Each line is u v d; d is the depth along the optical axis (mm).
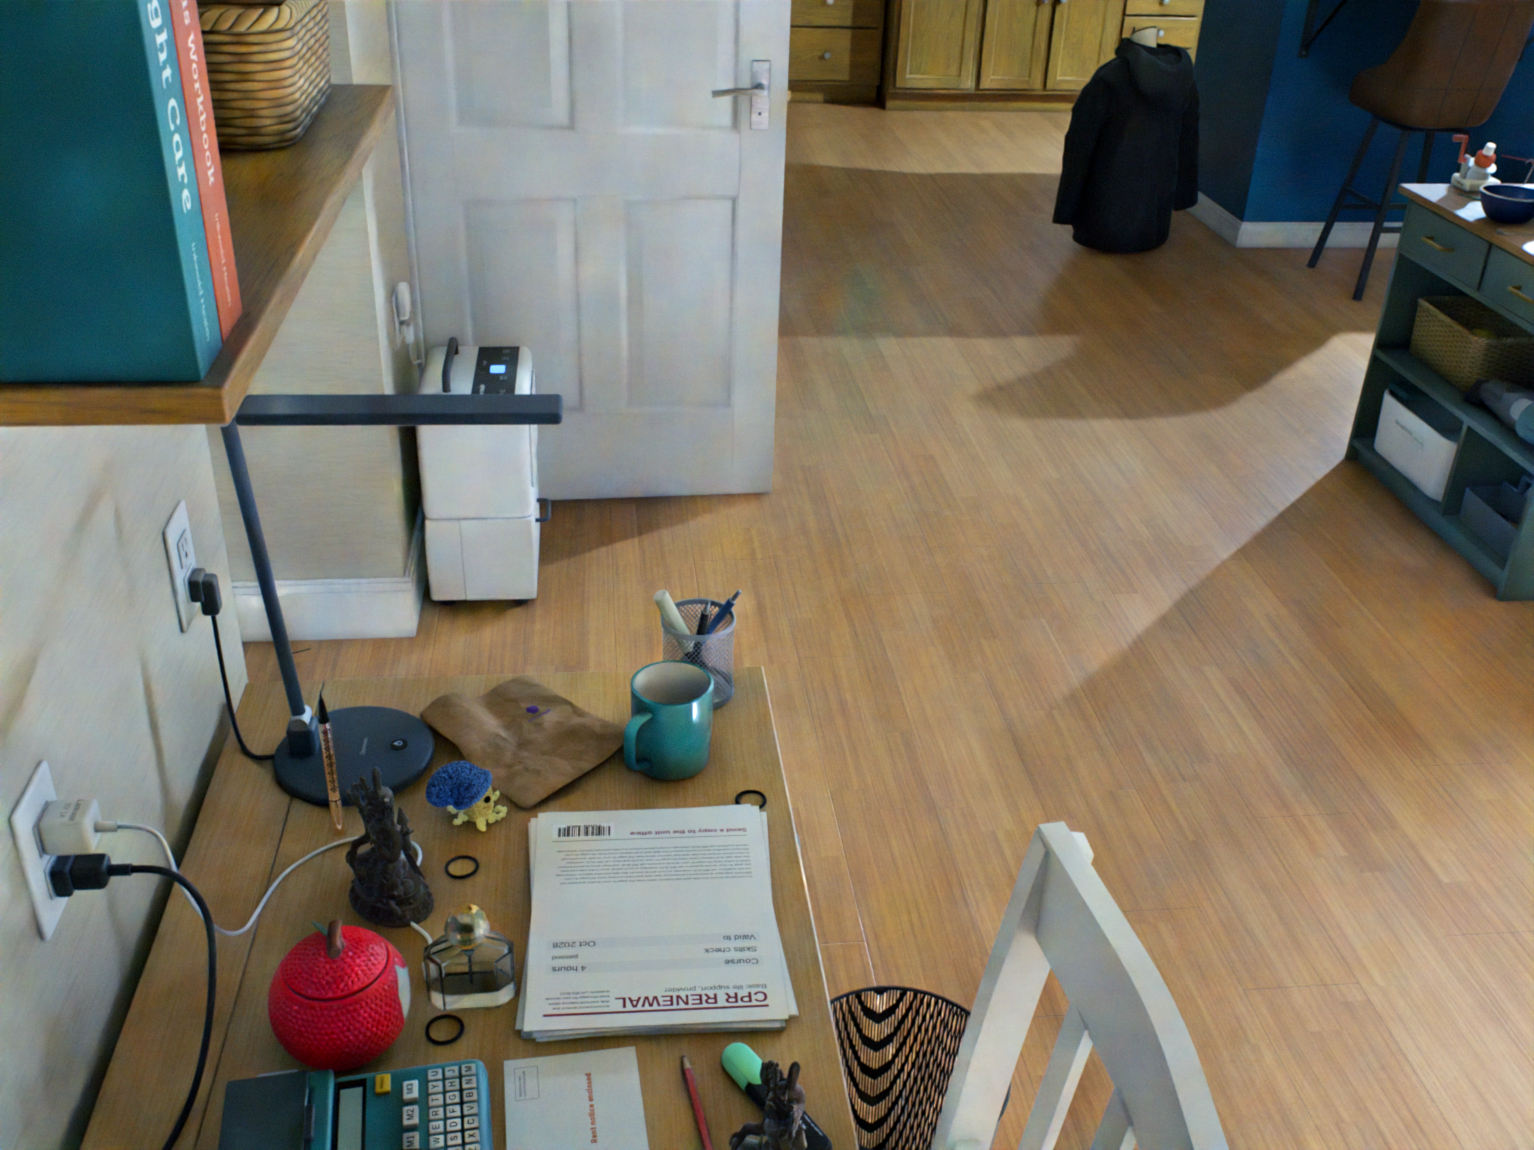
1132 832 2623
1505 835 2650
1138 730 2903
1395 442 3869
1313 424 4308
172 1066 1149
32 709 1059
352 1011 1106
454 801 1413
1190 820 2658
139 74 620
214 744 1549
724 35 3209
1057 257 5697
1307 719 2956
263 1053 1164
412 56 3130
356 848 1302
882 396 4388
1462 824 2674
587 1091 1140
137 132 631
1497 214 3443
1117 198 5623
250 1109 1056
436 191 3275
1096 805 2688
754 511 3690
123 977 1242
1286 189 5817
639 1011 1201
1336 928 2421
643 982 1229
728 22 3199
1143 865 2544
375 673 2991
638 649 3104
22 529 1049
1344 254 5863
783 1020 1206
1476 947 2392
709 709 1472
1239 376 4633
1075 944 1126
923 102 8002
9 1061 1003
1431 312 3771
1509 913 2467
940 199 6400
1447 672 3130
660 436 3648
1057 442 4131
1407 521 3763
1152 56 5391
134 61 617
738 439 3683
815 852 2546
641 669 1493
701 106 3273
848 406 4311
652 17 3166
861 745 2827
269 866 1357
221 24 1021
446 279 3376
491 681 1638
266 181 1006
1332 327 5077
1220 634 3237
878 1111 1958
